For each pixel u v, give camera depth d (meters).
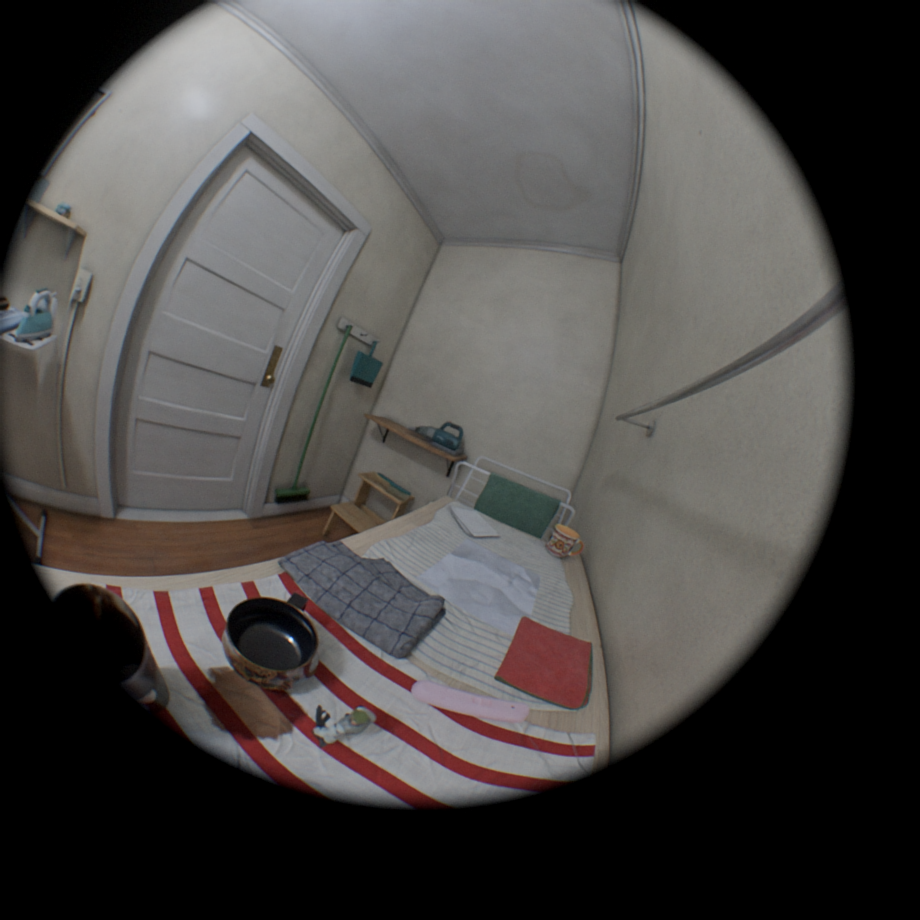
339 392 1.637
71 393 0.284
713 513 0.140
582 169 0.842
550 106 0.576
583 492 0.940
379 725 0.067
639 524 0.339
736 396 0.161
